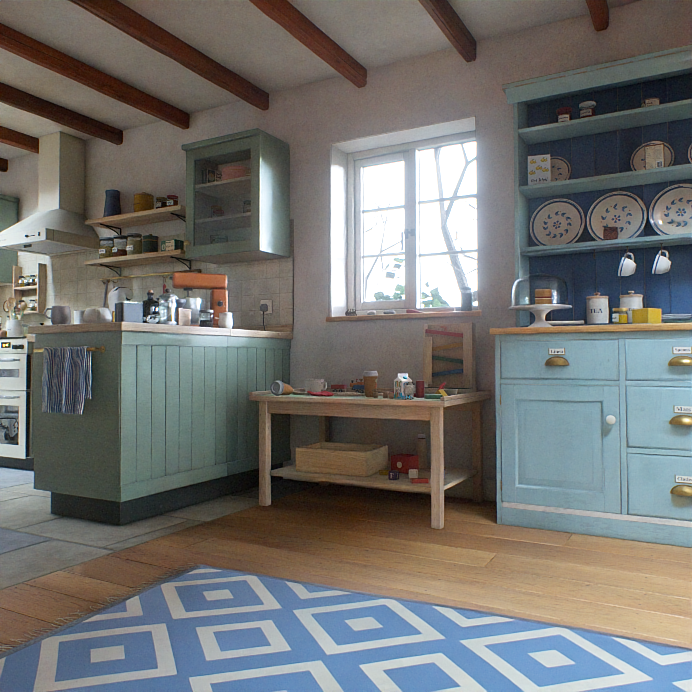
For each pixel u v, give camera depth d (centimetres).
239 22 323.6
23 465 437.8
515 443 283.2
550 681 145.0
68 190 479.6
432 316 350.4
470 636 168.9
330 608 188.5
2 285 539.1
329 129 388.2
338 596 197.9
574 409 271.6
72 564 231.8
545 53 326.5
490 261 337.8
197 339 323.4
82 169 490.8
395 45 348.0
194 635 170.0
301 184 397.2
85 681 145.8
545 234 320.7
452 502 330.5
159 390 300.8
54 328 300.4
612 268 307.4
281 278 401.2
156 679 146.6
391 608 188.1
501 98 337.1
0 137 464.5
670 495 253.0
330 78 388.1
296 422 394.8
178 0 303.9
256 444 365.8
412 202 381.9
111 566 229.3
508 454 284.5
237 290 417.9
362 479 304.9
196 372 323.1
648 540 256.5
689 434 250.3
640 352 259.5
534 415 279.6
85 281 489.5
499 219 336.0
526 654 158.4
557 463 274.4
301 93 398.6
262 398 321.2
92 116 447.0
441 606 189.4
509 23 325.6
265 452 323.8
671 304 294.8
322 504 326.8
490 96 340.0
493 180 338.1
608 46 311.9
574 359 271.8
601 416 266.8
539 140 321.8
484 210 340.1
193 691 141.3
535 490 278.5
